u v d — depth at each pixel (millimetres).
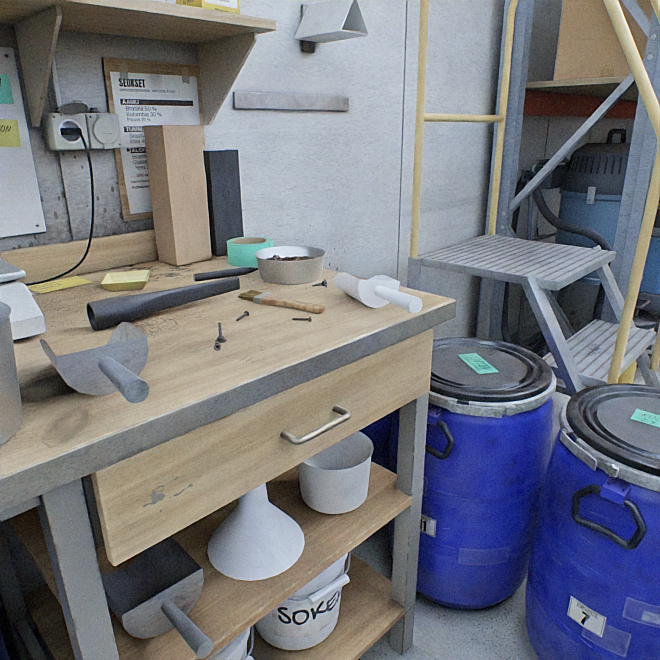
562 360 1479
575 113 2581
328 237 1714
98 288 1047
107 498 560
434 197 2070
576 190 2312
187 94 1256
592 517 973
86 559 591
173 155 1136
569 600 1047
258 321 857
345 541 966
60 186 1122
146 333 811
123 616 732
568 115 2532
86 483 580
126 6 881
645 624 955
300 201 1595
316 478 1007
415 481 1079
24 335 772
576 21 1977
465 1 1917
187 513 642
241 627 807
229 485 680
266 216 1519
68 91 1084
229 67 1188
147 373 676
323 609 1063
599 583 984
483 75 2107
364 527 1000
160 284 1070
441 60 1901
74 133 1033
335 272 1145
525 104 2222
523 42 2027
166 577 872
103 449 538
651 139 1794
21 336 769
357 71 1630
